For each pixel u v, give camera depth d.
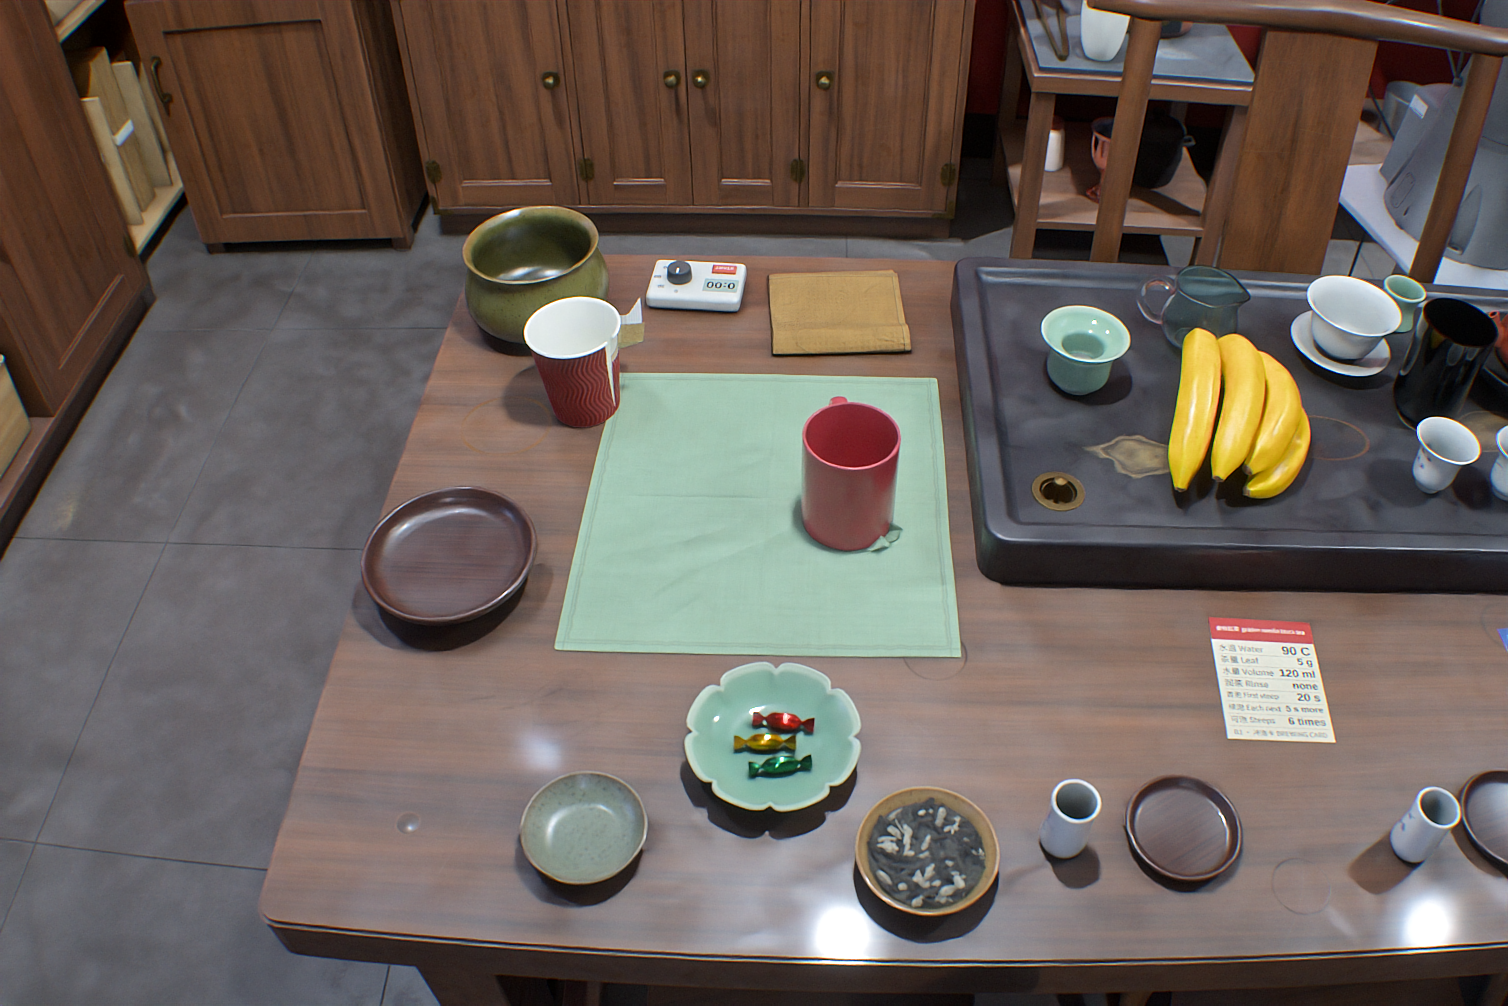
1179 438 0.992
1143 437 1.073
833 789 0.877
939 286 1.294
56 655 1.842
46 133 2.026
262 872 1.590
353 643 0.968
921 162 2.451
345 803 0.866
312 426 2.216
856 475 0.967
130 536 2.025
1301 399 1.111
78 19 2.211
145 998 1.453
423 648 0.965
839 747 0.886
